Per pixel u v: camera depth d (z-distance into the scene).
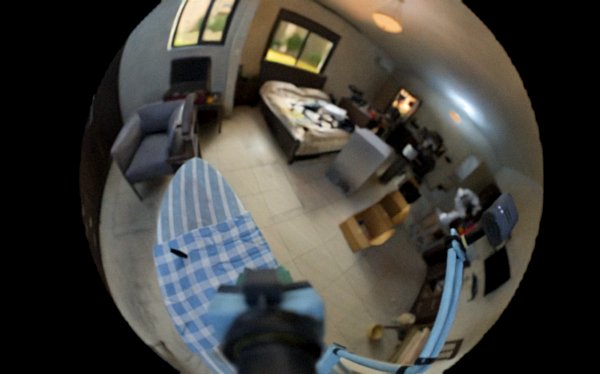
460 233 1.516
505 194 0.081
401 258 1.683
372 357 0.623
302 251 1.308
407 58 2.465
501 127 0.920
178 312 0.157
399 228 2.092
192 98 0.472
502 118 0.737
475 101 1.376
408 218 2.390
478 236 0.133
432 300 0.946
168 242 0.268
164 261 0.227
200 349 0.105
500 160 1.718
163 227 0.283
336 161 1.931
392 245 1.789
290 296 0.097
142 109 0.647
